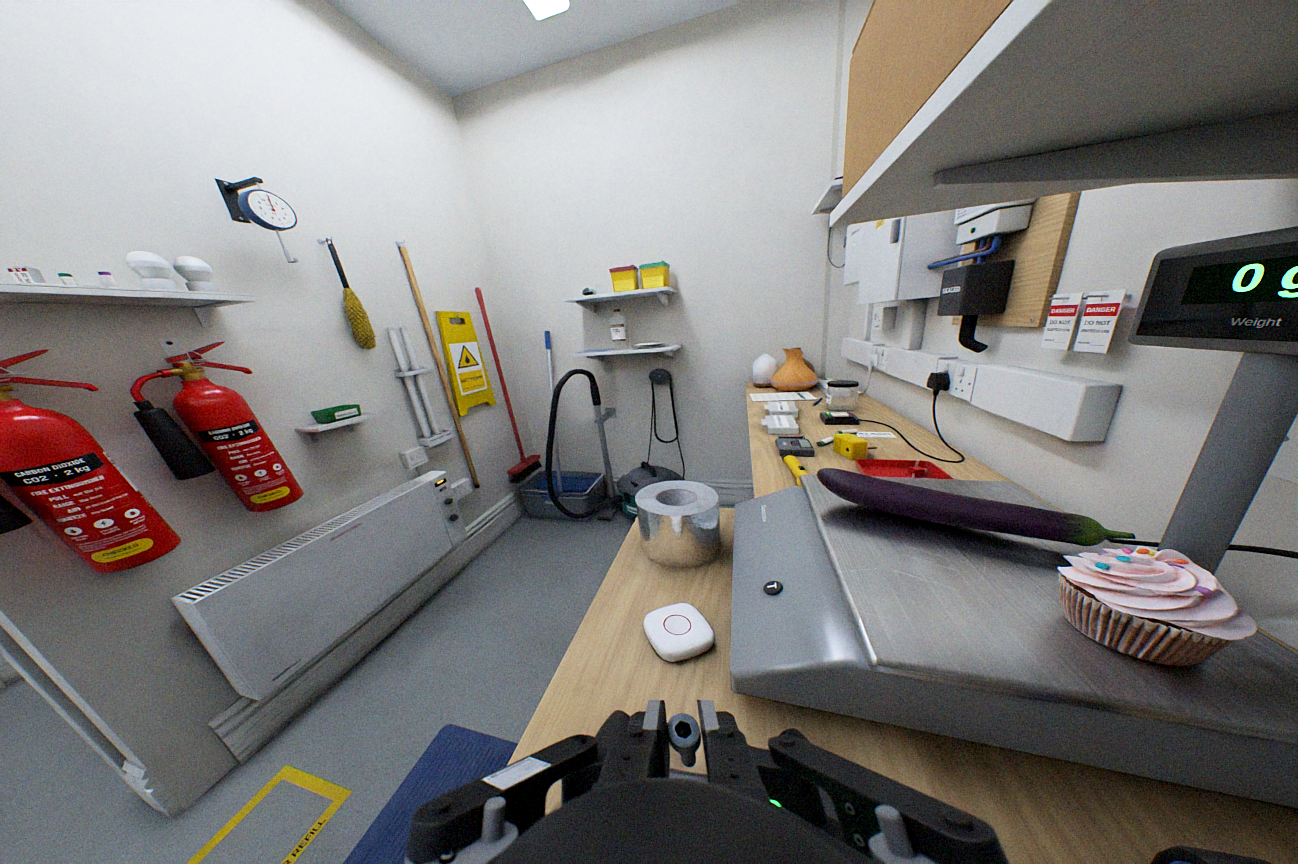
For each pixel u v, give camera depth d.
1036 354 0.599
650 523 0.468
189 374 0.838
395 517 1.288
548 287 1.942
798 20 1.324
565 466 2.337
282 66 1.091
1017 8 0.136
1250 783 0.208
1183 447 0.402
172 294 0.761
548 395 2.182
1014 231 0.610
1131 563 0.225
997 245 0.627
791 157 1.469
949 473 0.673
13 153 0.682
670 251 1.716
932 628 0.258
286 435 1.079
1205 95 0.192
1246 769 0.206
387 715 1.053
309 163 1.154
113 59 0.794
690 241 1.678
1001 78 0.162
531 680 1.123
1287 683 0.205
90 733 0.794
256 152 1.027
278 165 1.075
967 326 0.699
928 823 0.081
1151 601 0.212
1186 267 0.281
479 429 1.871
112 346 0.784
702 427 1.987
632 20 1.389
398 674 1.182
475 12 1.300
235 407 0.878
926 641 0.249
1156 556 0.225
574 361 2.055
